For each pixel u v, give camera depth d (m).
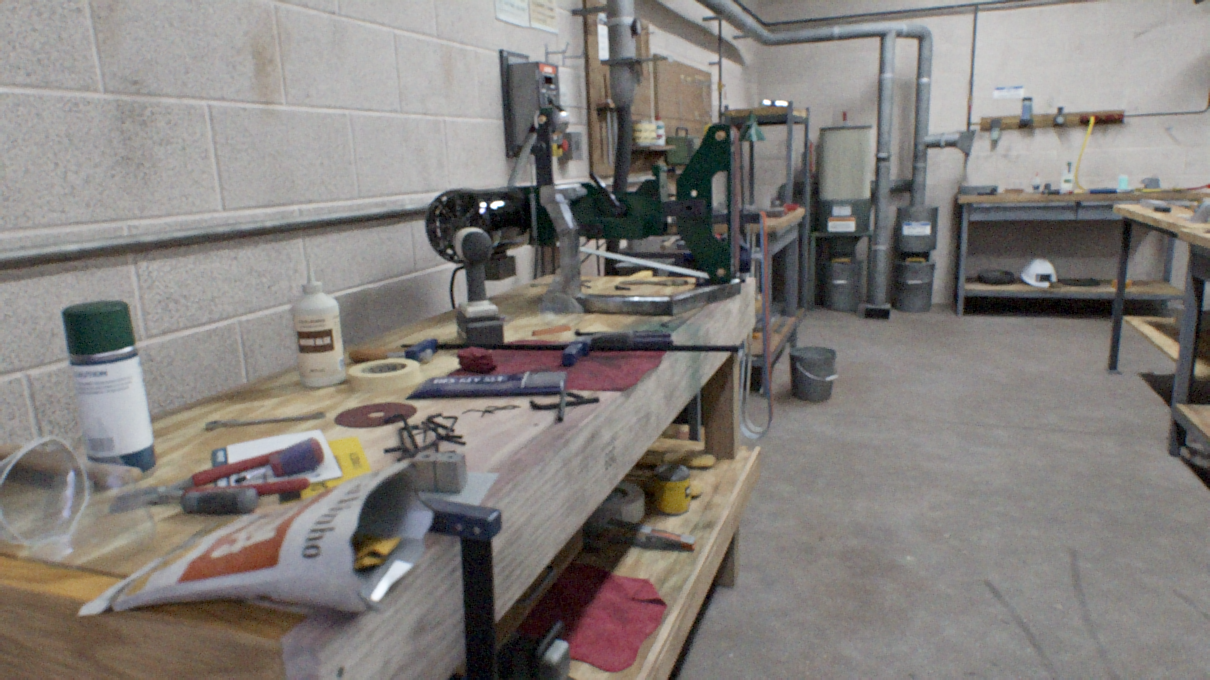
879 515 2.790
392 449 0.989
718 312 1.834
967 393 4.120
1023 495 2.907
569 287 1.840
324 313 1.274
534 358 1.431
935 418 3.760
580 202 1.958
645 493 2.071
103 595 0.674
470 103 2.348
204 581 0.619
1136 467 3.119
